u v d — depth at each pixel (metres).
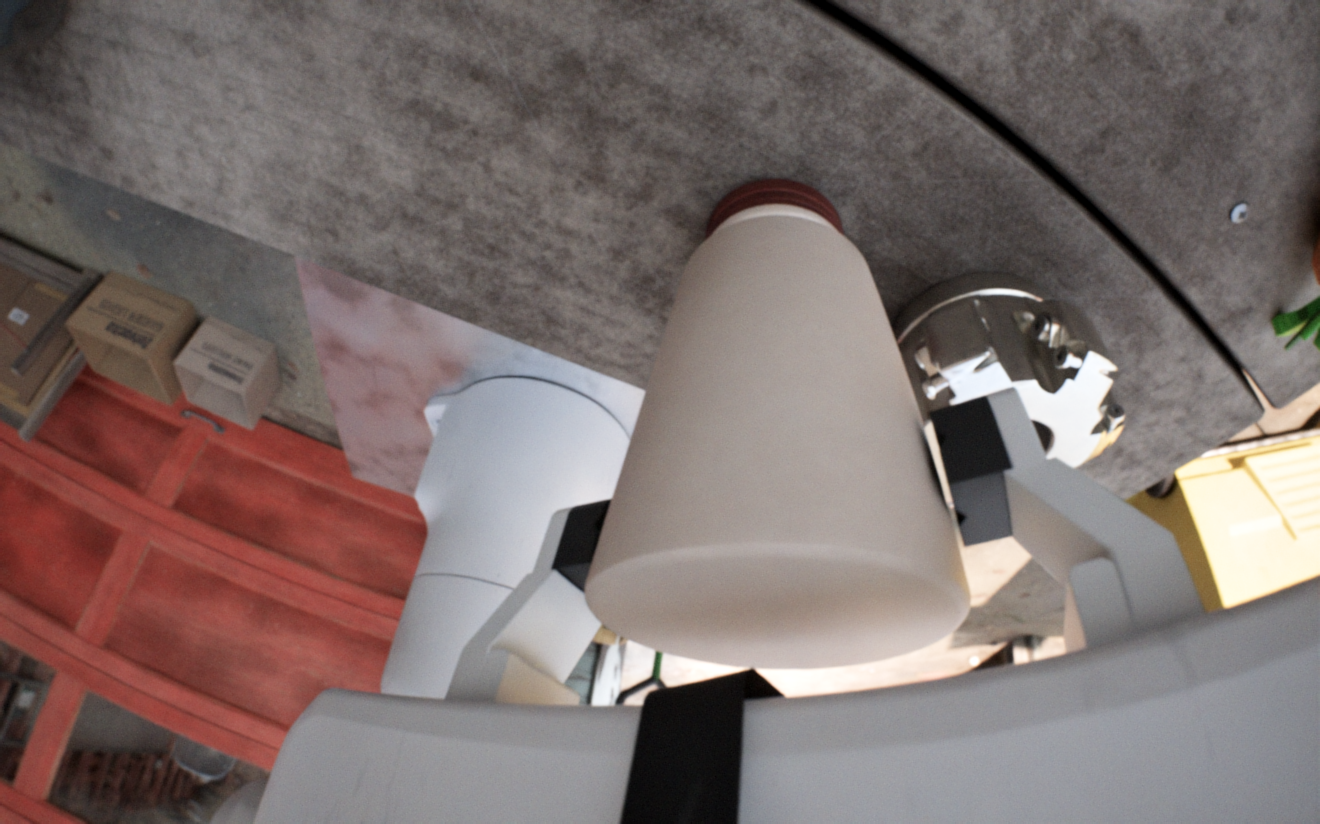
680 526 0.069
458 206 0.158
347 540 1.791
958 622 0.078
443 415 0.400
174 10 0.106
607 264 0.171
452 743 0.072
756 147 0.135
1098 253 0.140
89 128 0.133
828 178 0.139
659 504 0.074
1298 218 0.111
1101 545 0.054
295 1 0.108
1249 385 0.180
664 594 0.077
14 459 1.267
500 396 0.378
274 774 0.085
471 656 0.095
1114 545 0.053
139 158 0.145
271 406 1.797
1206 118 0.101
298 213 0.163
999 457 0.071
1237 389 0.170
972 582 2.263
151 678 1.230
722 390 0.083
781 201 0.129
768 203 0.129
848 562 0.063
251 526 1.649
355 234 0.169
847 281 0.104
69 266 1.308
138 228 1.172
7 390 1.134
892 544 0.064
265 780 0.233
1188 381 0.172
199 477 1.634
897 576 0.065
